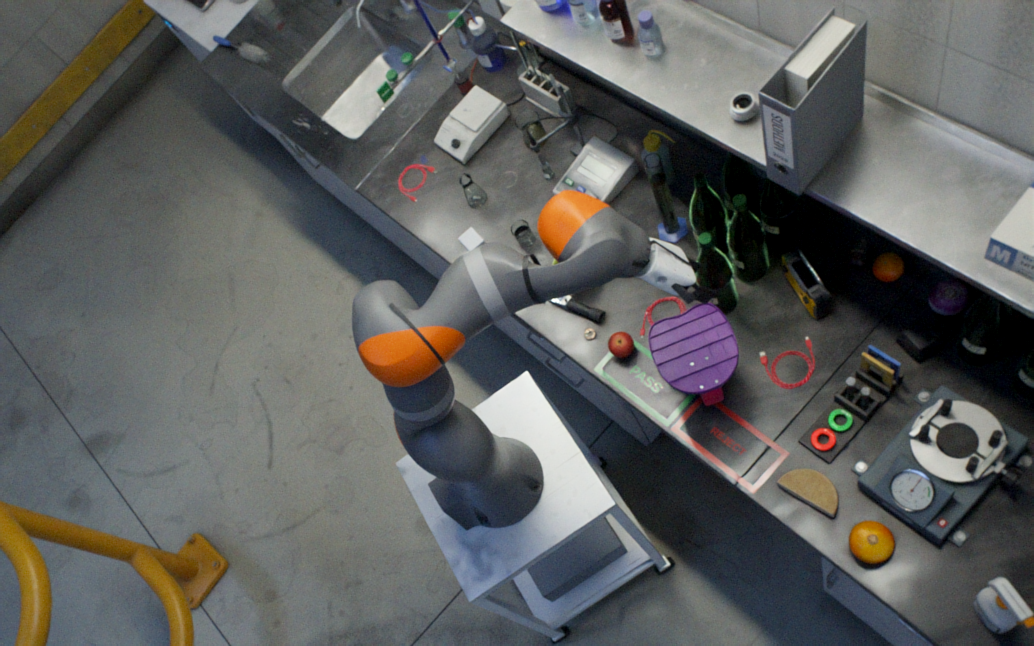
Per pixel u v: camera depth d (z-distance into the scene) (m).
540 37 2.092
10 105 4.462
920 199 1.627
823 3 1.635
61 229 4.672
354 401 3.622
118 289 4.355
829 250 2.180
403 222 2.692
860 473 1.965
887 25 1.559
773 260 2.223
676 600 2.893
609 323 2.325
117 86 4.771
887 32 1.573
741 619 2.802
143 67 4.805
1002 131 1.562
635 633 2.903
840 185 1.692
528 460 2.237
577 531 2.203
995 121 1.555
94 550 3.081
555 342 2.362
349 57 3.244
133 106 4.819
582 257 1.513
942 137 1.653
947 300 1.974
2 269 4.731
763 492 2.033
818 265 2.176
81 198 4.703
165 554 3.390
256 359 3.885
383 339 1.570
